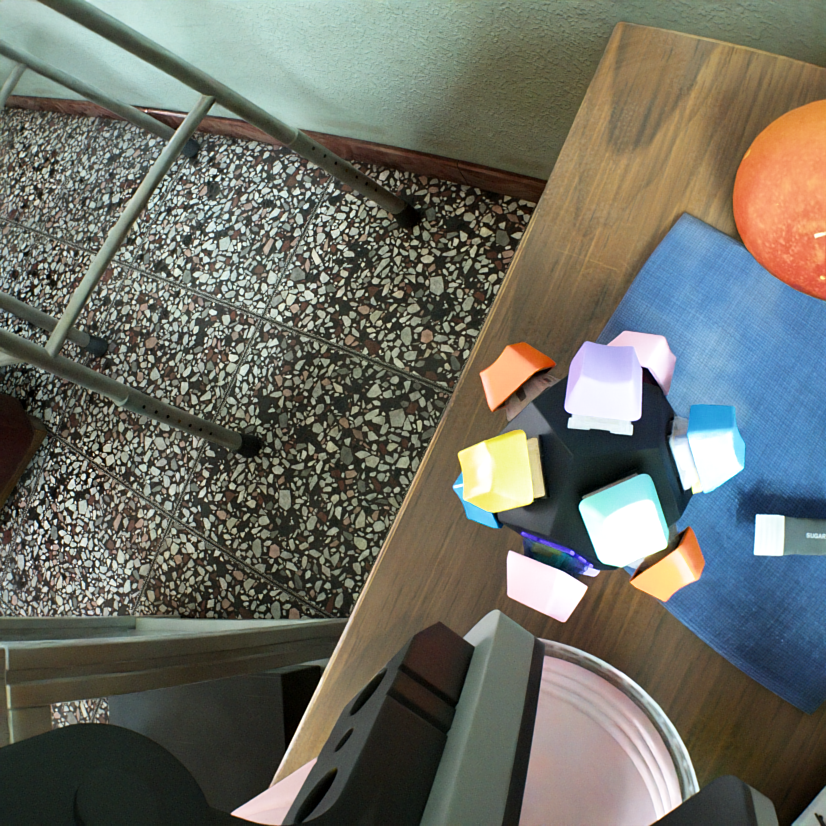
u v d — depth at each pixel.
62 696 0.402
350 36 0.826
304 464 1.138
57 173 1.612
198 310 1.301
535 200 1.075
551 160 0.940
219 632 0.613
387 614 0.237
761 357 0.206
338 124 1.132
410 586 0.236
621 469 0.159
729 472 0.161
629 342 0.186
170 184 1.420
